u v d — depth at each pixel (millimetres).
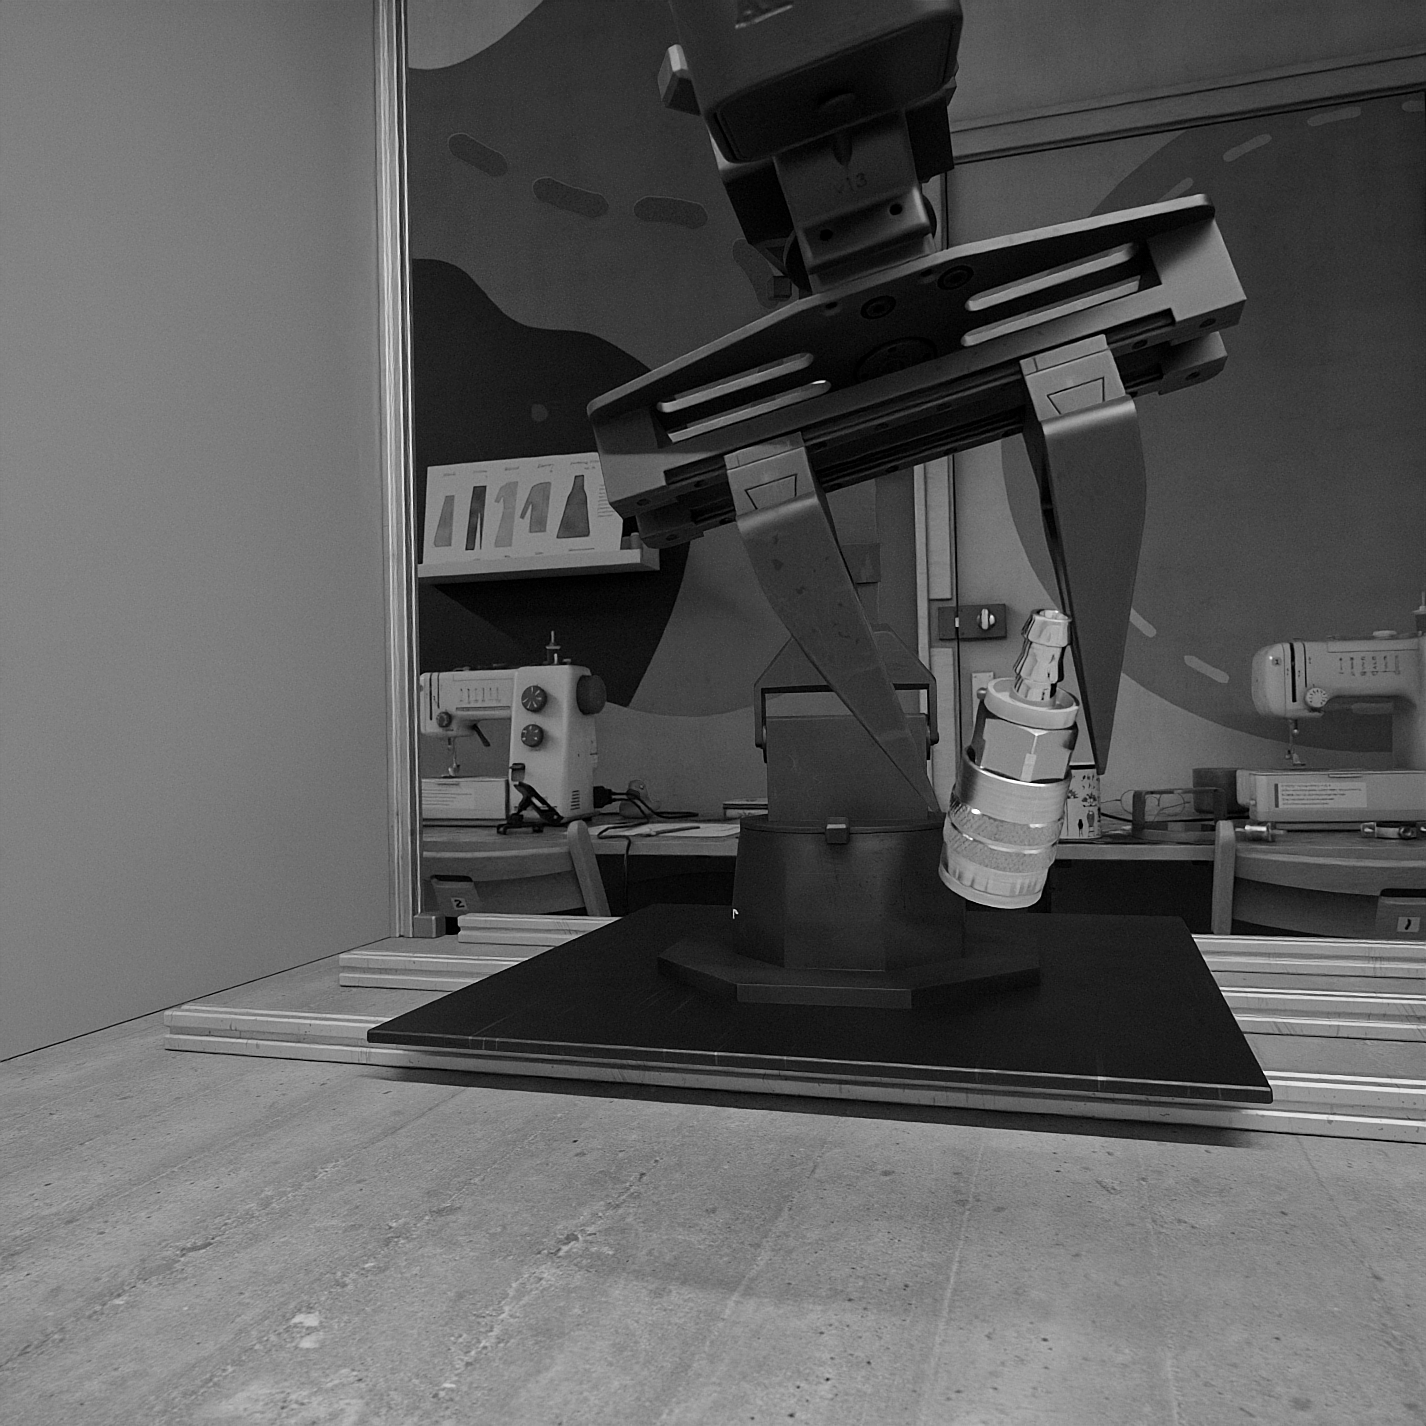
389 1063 564
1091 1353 297
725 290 2433
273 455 803
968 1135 454
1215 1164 419
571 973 646
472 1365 298
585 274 2524
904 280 258
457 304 2613
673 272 2467
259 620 785
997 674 2270
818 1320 316
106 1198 411
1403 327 2074
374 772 908
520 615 2561
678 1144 452
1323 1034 578
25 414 613
